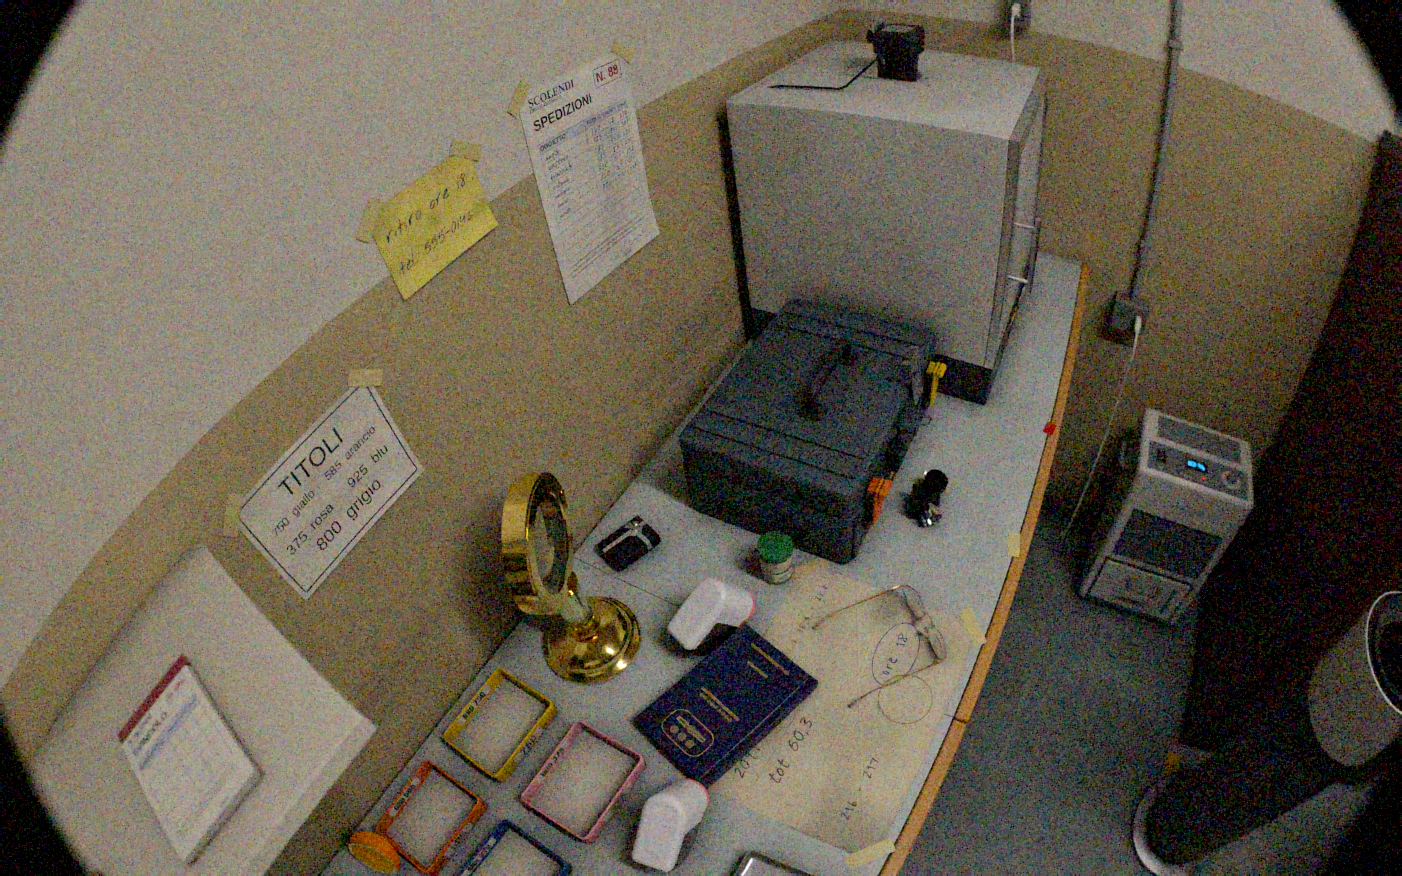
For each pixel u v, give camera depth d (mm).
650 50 873
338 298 593
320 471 625
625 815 747
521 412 884
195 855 286
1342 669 654
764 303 1282
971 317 1058
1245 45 877
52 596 360
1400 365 705
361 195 578
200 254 446
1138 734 1448
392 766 807
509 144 723
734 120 1040
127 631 428
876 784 736
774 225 1147
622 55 826
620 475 1137
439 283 703
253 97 437
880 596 929
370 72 532
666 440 1206
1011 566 926
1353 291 944
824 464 904
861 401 985
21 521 328
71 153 303
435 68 595
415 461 739
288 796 328
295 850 655
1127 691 1547
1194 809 1039
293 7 430
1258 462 1466
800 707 828
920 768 741
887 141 930
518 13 656
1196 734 1306
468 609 887
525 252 804
